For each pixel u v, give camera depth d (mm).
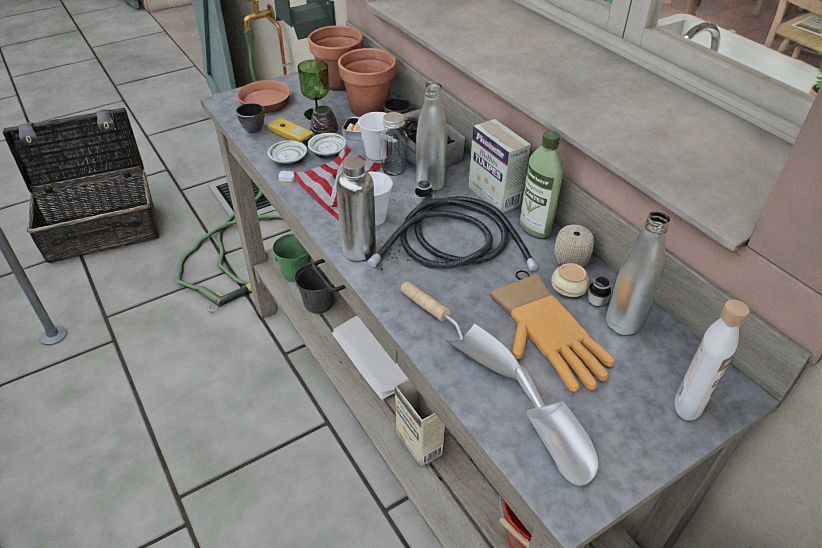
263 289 2325
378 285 1305
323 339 1993
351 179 1238
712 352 965
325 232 1424
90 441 2027
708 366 981
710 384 1004
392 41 1787
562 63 1489
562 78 1440
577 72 1457
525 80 1441
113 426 2067
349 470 1960
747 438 1224
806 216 949
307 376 2217
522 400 1104
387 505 1881
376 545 1794
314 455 1997
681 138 1259
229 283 2544
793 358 1046
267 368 2240
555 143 1274
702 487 1290
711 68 1346
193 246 2704
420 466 1681
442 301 1273
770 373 1096
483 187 1492
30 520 1838
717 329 962
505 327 1224
